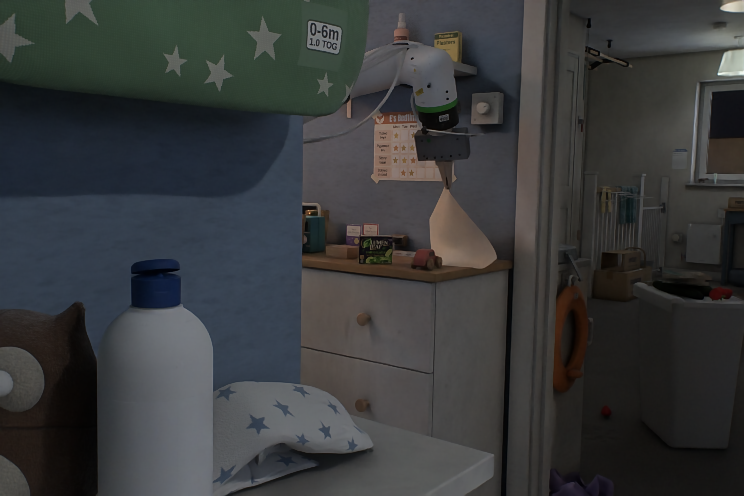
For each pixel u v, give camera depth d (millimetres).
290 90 638
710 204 7670
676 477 2550
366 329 1885
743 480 2542
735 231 7543
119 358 424
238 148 752
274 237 801
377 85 1838
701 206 7723
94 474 476
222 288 748
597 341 4665
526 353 2043
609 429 3019
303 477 600
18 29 450
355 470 616
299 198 828
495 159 2083
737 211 7479
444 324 1811
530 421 2061
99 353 437
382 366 1860
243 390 566
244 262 769
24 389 442
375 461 636
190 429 438
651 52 7712
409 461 638
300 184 828
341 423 607
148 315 436
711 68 7591
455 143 1861
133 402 424
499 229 2089
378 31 2306
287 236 817
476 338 1943
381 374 1864
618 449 2797
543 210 2014
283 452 613
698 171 7871
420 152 1904
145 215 670
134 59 514
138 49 515
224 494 548
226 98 591
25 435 449
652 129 7976
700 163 7838
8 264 576
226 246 748
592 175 6256
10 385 438
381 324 1854
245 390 566
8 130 569
